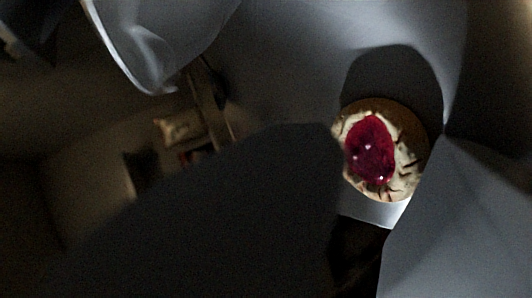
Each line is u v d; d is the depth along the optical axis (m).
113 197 1.193
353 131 0.086
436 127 0.059
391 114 0.065
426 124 0.063
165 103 1.448
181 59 0.127
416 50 0.056
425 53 0.053
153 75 0.112
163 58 0.104
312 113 0.134
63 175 1.029
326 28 0.091
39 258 0.580
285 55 0.136
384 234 1.276
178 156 1.311
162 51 0.097
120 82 0.861
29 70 0.348
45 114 0.621
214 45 0.320
